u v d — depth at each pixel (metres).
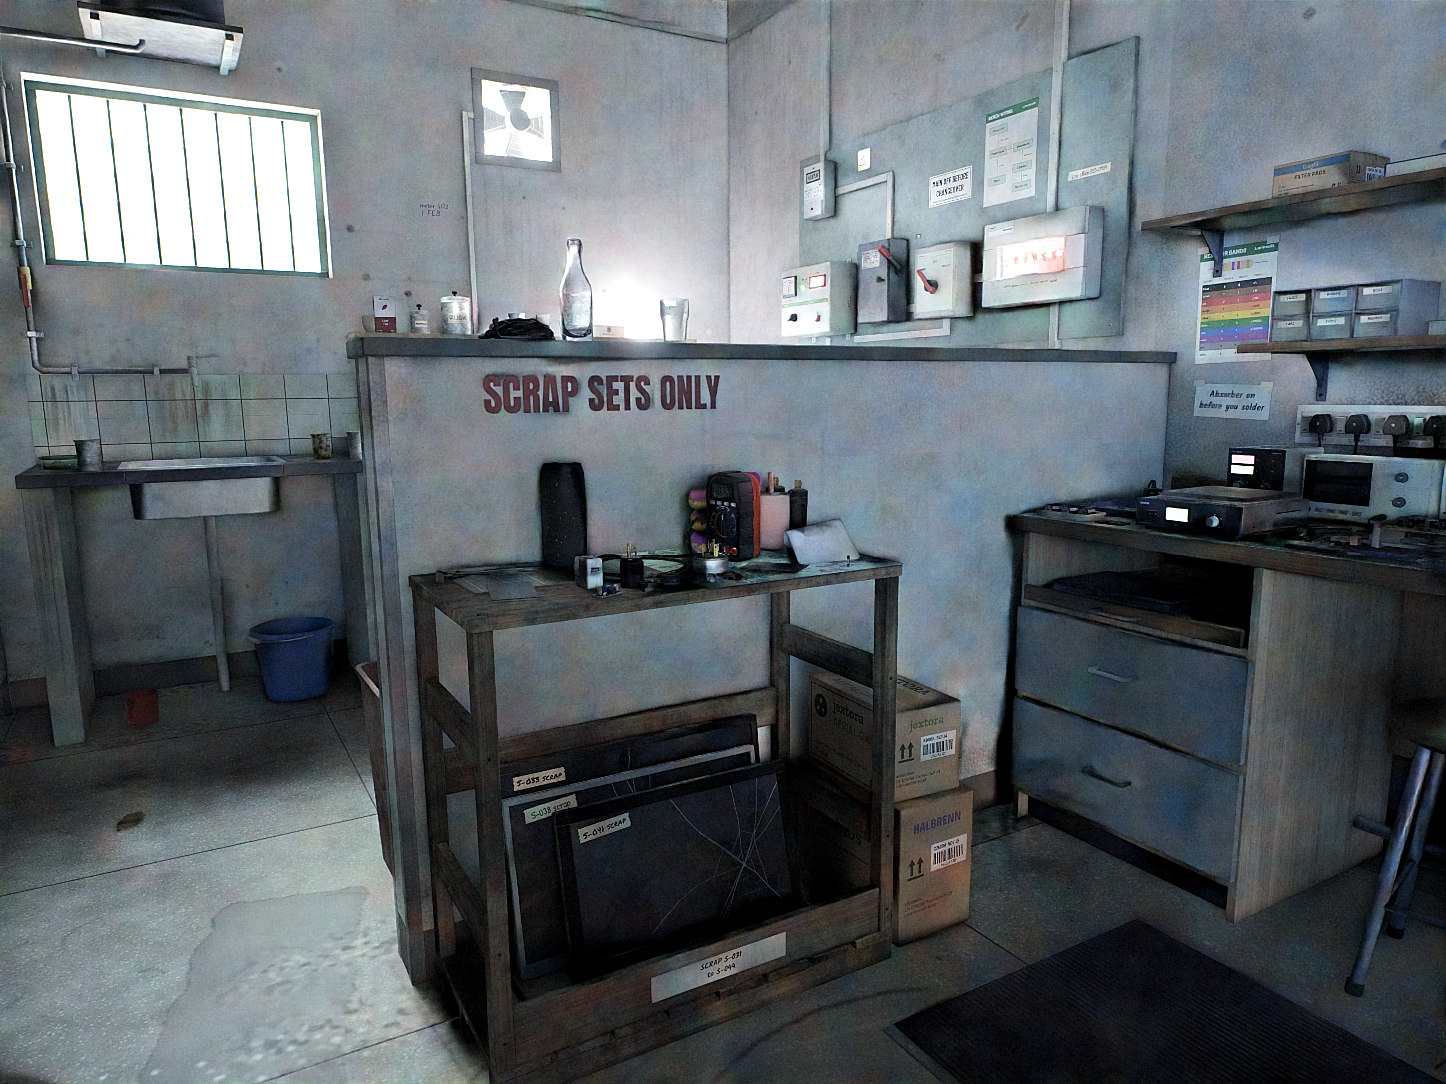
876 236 3.501
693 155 4.280
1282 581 1.814
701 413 1.860
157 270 3.327
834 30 3.632
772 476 1.815
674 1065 1.514
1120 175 2.605
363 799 2.525
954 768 1.867
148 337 3.341
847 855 1.935
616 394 1.765
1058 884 2.053
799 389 1.967
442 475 1.626
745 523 1.683
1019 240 2.830
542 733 1.753
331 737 2.986
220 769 2.739
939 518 2.211
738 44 4.212
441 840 1.673
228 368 3.477
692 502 1.788
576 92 3.977
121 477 2.884
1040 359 2.277
